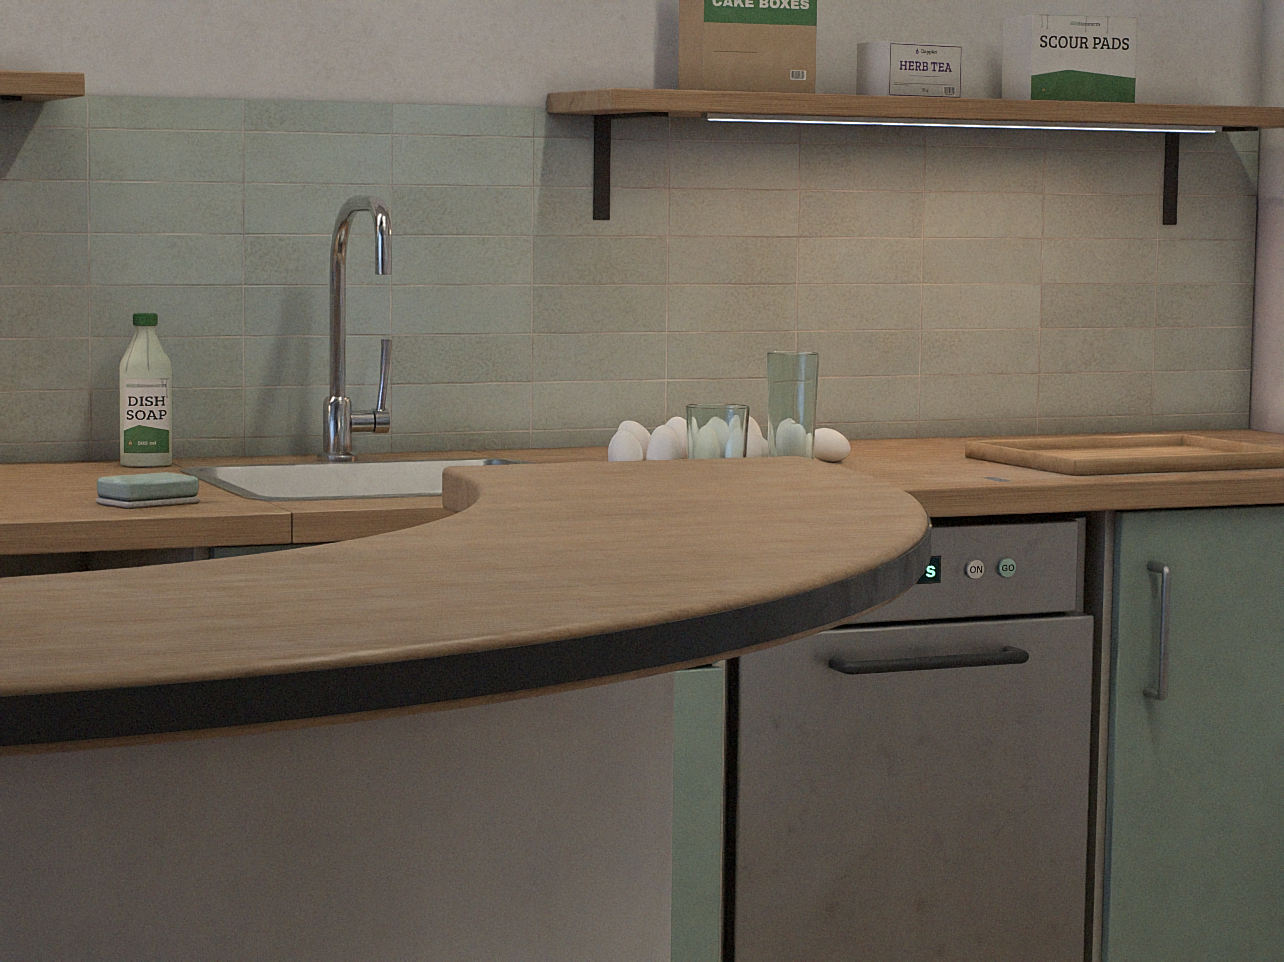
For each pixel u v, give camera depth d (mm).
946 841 3337
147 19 3434
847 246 3850
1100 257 4017
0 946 1258
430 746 1406
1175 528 3408
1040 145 3957
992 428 3974
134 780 1284
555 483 1844
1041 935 3406
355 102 3553
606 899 1575
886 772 3294
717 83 3569
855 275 3859
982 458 3597
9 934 1259
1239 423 4145
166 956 1302
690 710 3166
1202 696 3450
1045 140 3960
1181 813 3456
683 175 3739
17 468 3343
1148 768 3429
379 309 3586
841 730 3263
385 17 3557
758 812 3230
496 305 3650
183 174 3465
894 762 3297
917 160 3880
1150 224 4046
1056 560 3361
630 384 3739
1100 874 3440
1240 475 3443
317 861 1354
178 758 1297
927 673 3302
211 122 3472
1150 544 3396
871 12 3836
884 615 3273
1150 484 3363
